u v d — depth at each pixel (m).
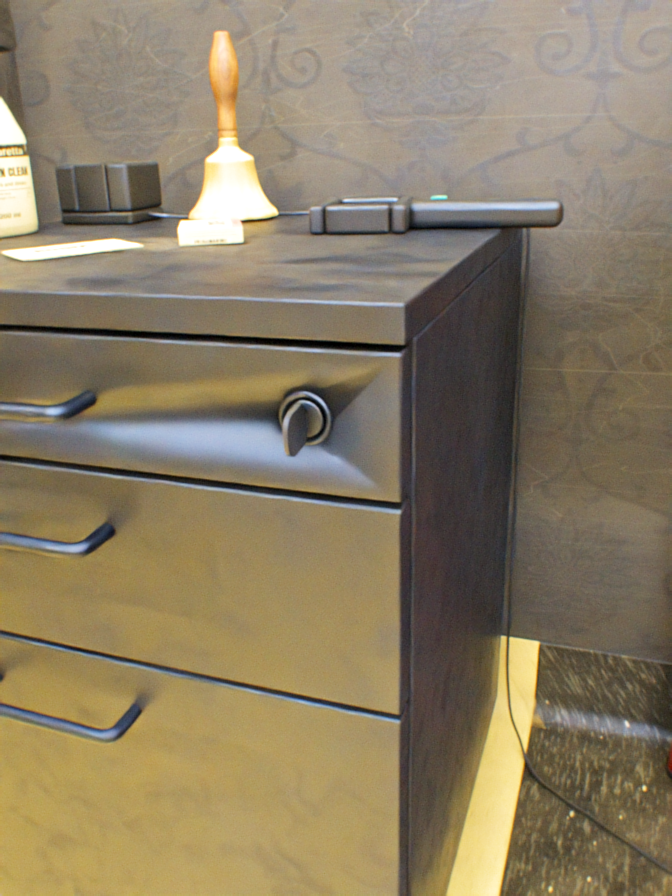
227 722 0.480
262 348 0.384
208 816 0.516
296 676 0.449
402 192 0.778
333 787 0.469
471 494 0.583
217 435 0.410
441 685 0.538
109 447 0.437
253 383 0.392
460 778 0.681
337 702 0.453
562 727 0.909
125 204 0.728
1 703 0.505
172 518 0.439
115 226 0.728
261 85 0.787
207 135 0.824
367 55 0.744
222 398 0.401
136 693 0.498
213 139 0.823
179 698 0.486
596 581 0.851
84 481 0.451
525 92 0.710
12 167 0.659
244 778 0.492
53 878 0.604
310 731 0.460
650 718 0.885
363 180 0.786
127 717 0.491
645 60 0.669
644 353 0.754
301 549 0.417
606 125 0.697
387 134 0.763
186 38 0.795
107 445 0.436
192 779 0.509
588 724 0.905
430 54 0.725
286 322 0.375
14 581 0.500
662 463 0.784
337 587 0.418
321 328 0.370
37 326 0.441
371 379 0.371
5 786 0.582
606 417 0.787
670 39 0.658
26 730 0.549
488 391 0.616
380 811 0.464
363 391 0.374
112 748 0.525
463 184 0.756
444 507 0.486
